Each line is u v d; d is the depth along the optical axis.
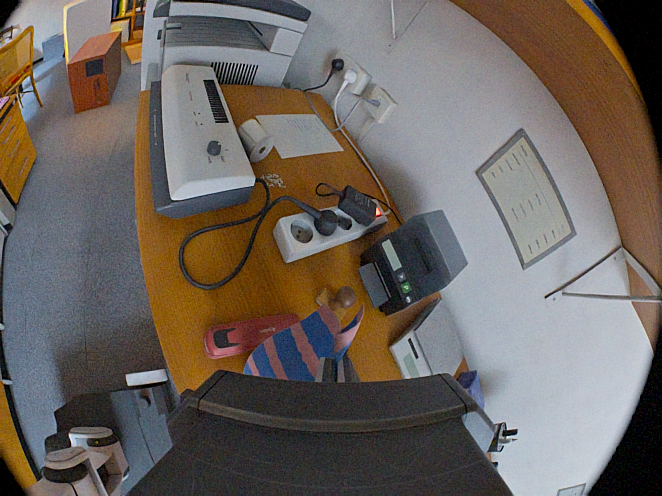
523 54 0.185
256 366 0.192
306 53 0.726
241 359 0.273
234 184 0.316
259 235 0.368
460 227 0.456
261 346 0.201
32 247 0.598
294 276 0.364
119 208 1.011
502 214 0.358
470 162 0.398
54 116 0.881
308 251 0.363
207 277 0.301
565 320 0.232
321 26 0.621
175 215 0.299
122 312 0.826
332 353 0.142
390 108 0.509
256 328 0.254
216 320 0.282
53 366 0.484
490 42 0.250
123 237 0.968
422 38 0.379
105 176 1.024
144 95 0.384
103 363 0.669
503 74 0.261
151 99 0.337
